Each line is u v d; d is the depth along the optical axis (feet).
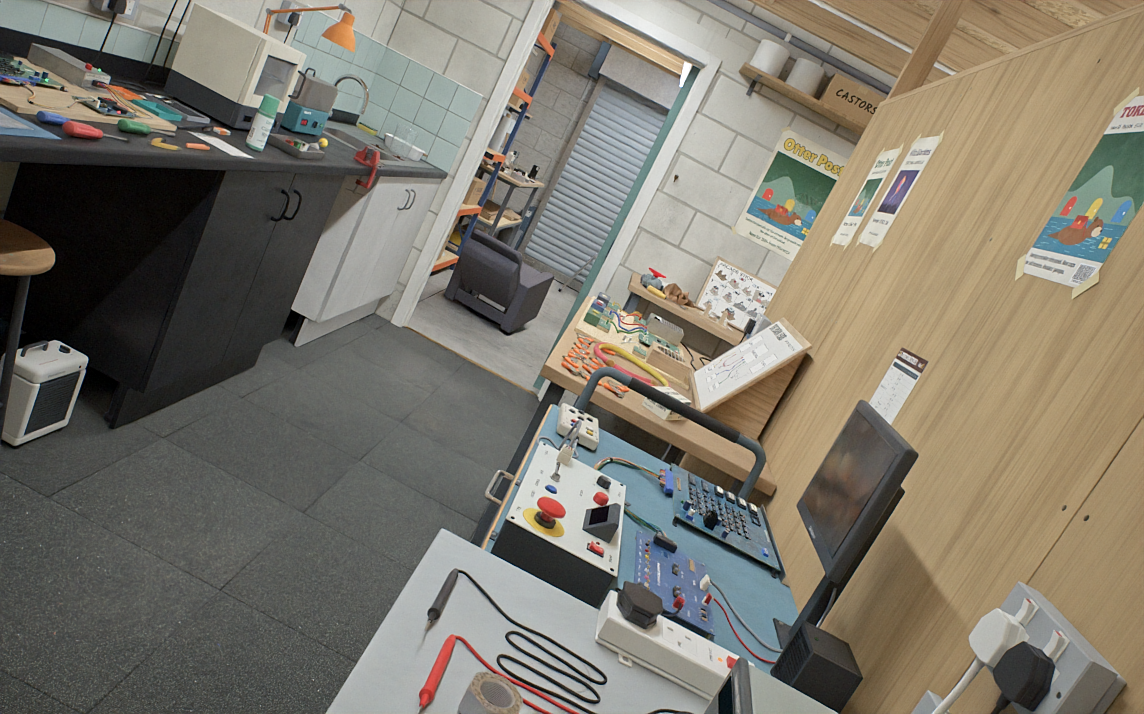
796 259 9.317
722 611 3.925
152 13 8.274
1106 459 2.793
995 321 4.040
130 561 6.432
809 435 5.923
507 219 25.223
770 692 2.518
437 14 14.263
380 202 12.035
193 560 6.799
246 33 8.180
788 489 5.794
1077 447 2.972
